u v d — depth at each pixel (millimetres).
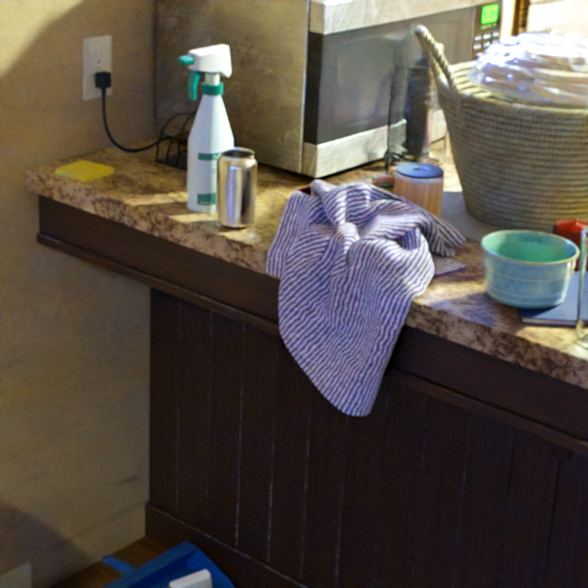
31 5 2373
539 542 2309
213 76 2207
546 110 2079
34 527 2743
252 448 2726
